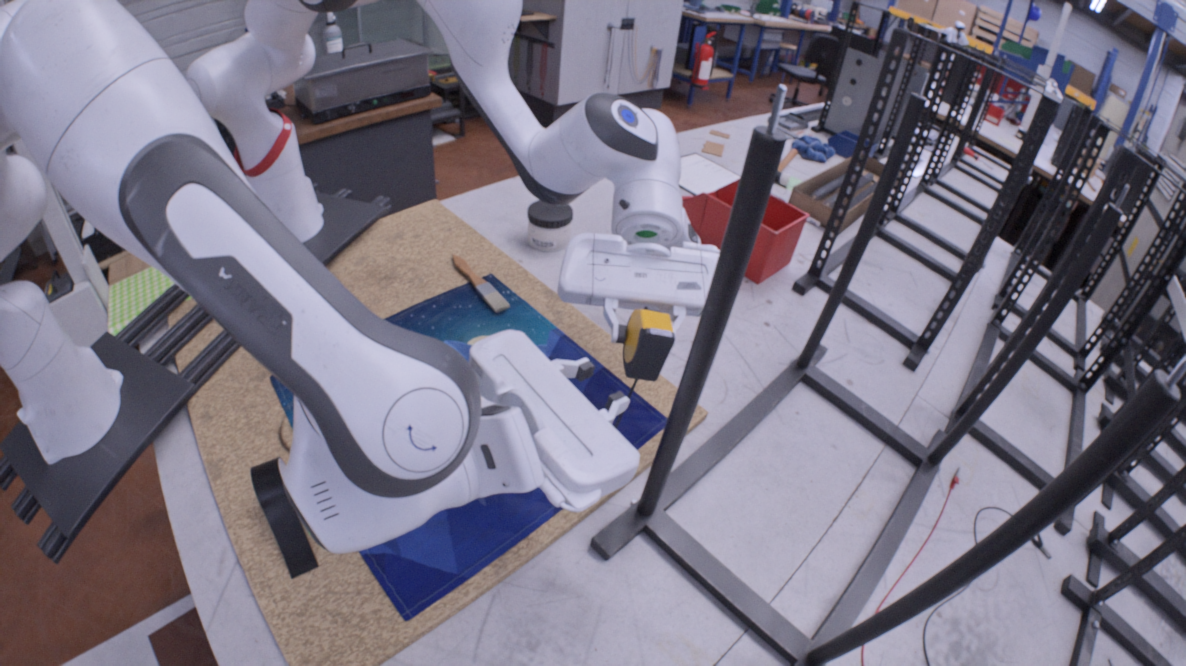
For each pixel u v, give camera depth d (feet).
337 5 1.589
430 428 0.873
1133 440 0.533
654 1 11.451
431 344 0.927
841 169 4.718
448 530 1.794
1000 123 10.100
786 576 1.807
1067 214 2.454
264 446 1.948
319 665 1.344
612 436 1.497
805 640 1.550
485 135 11.675
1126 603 1.510
